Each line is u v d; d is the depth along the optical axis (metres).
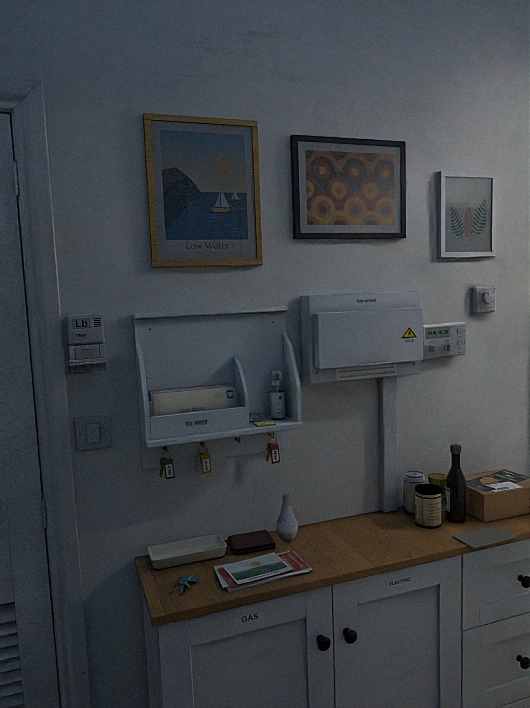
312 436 1.674
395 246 1.710
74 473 1.451
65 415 1.413
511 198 1.840
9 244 1.351
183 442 1.423
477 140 1.774
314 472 1.688
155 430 1.407
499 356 1.884
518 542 1.592
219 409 1.462
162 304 1.487
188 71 1.454
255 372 1.581
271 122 1.542
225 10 1.472
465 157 1.765
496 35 1.762
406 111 1.680
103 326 1.408
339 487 1.722
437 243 1.760
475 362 1.853
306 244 1.610
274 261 1.582
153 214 1.440
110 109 1.399
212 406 1.487
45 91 1.346
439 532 1.602
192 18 1.445
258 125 1.530
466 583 1.542
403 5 1.644
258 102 1.524
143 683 1.567
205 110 1.478
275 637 1.365
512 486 1.702
